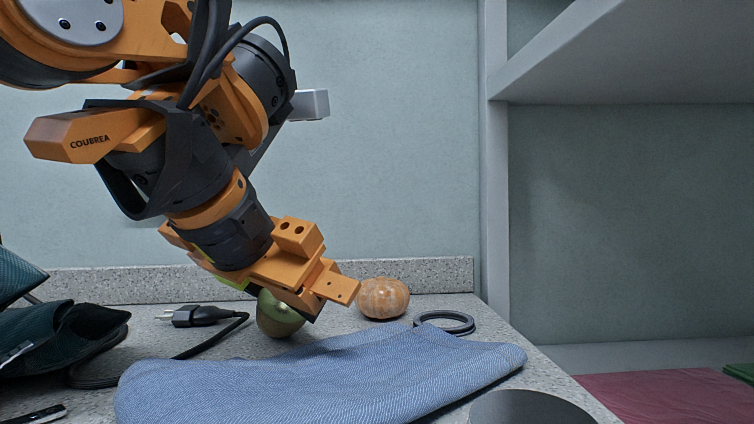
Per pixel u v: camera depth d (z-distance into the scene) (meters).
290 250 0.285
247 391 0.228
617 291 0.544
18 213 0.494
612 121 0.535
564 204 0.535
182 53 0.212
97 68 0.185
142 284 0.488
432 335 0.345
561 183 0.534
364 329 0.376
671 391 0.391
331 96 0.511
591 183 0.536
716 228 0.549
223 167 0.249
